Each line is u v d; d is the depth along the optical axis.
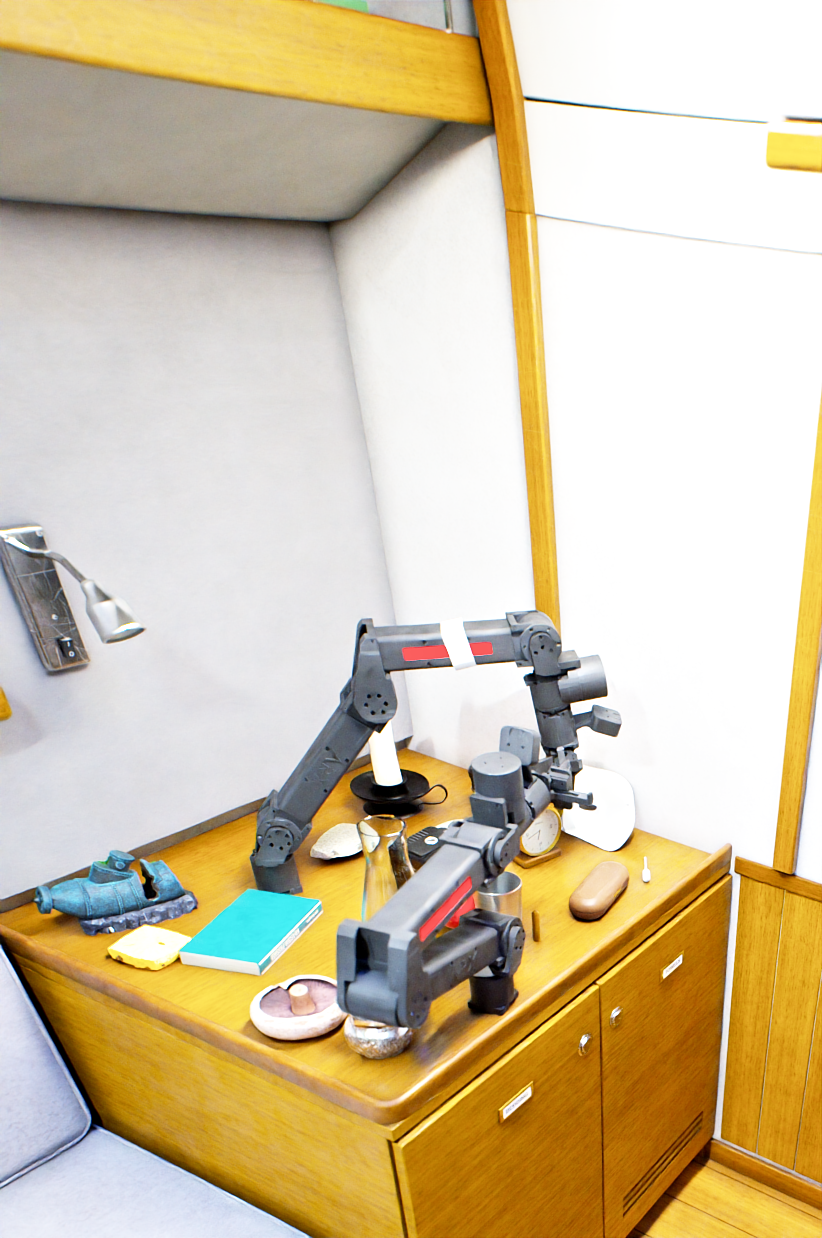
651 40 1.310
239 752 1.794
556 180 1.455
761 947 1.942
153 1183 1.589
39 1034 1.552
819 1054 2.009
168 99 1.232
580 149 1.420
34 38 1.028
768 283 1.389
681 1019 1.910
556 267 1.515
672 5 1.279
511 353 1.609
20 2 1.015
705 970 1.928
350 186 1.548
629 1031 1.738
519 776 1.352
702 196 1.375
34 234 1.361
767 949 1.937
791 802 1.727
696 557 1.616
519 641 1.554
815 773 1.699
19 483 1.416
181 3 1.116
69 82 1.155
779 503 1.513
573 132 1.414
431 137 1.514
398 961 1.162
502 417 1.667
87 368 1.443
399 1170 1.334
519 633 1.548
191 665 1.675
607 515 1.658
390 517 1.873
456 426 1.716
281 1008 1.417
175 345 1.523
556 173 1.451
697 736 1.778
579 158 1.426
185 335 1.531
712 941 1.909
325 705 1.910
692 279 1.432
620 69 1.346
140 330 1.482
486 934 1.382
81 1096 1.627
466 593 1.872
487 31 1.382
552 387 1.602
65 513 1.468
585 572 1.728
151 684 1.633
